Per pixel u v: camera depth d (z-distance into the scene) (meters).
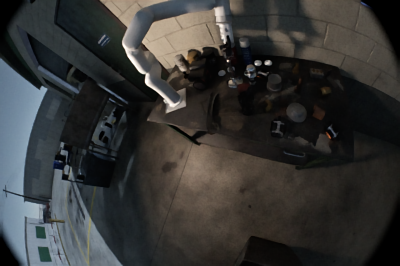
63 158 5.777
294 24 0.403
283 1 0.310
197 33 0.766
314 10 0.245
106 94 1.987
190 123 0.809
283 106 0.575
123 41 0.382
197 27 0.711
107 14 0.620
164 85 0.751
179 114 0.878
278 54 0.671
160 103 1.020
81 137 1.704
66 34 0.784
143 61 0.561
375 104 0.315
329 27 0.265
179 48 0.972
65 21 0.566
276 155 1.074
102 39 0.948
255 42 0.672
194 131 1.594
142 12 0.299
